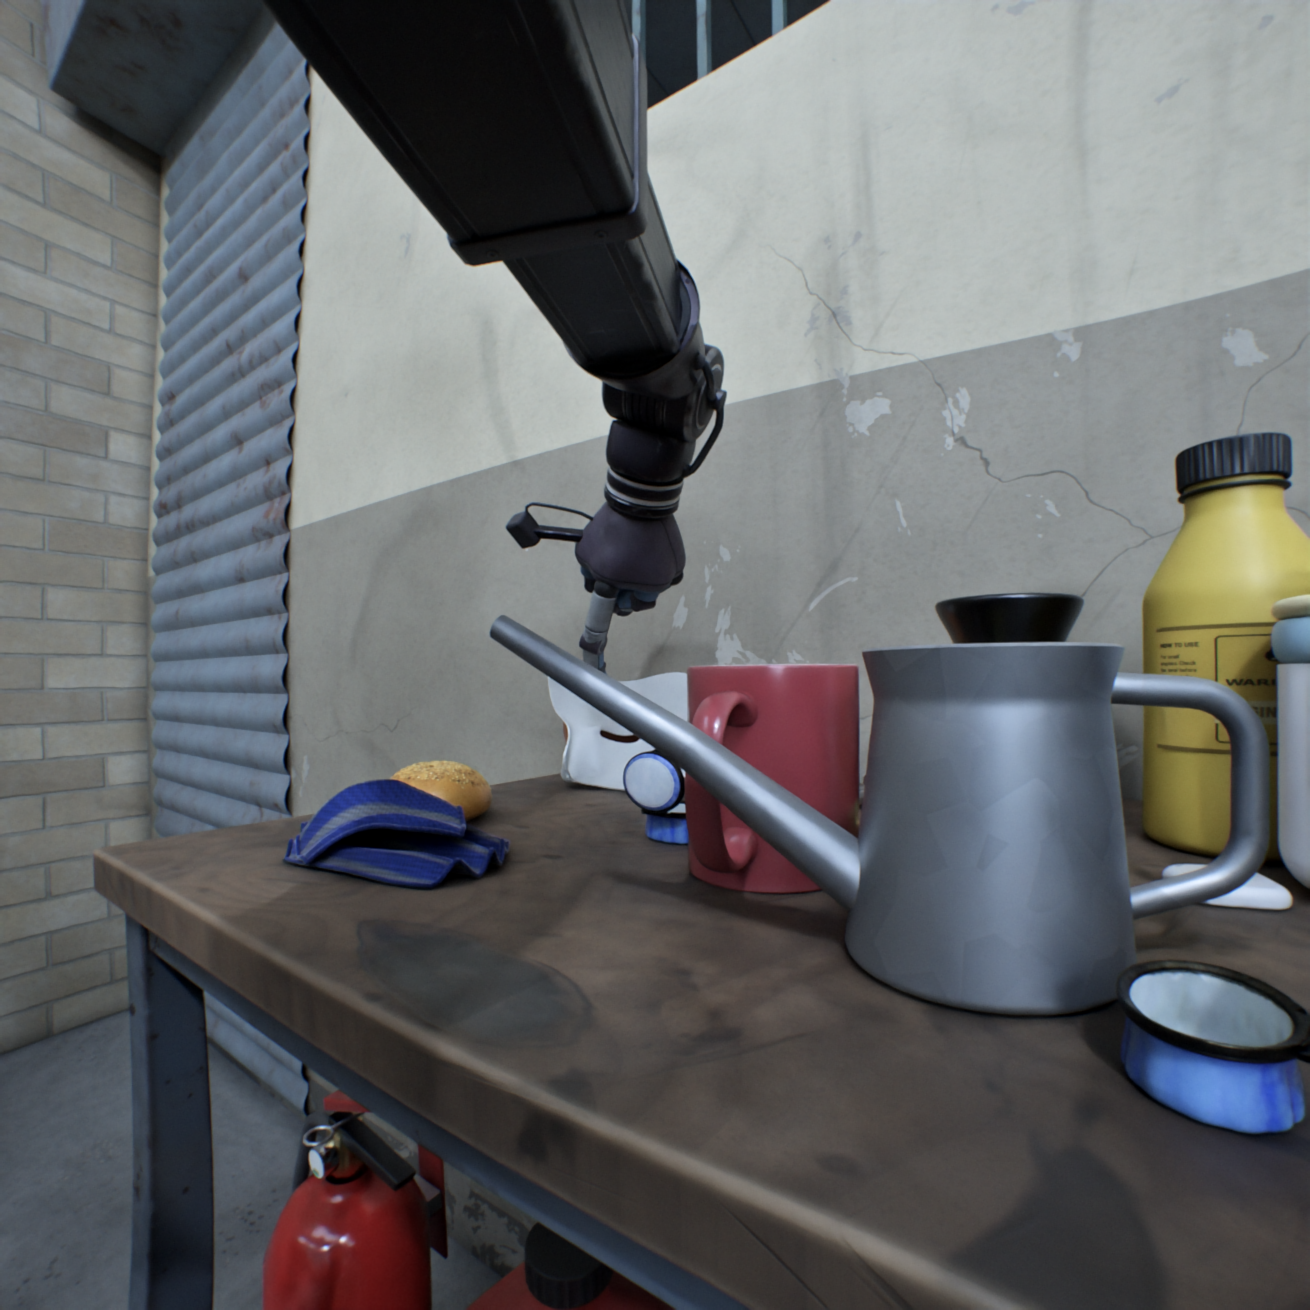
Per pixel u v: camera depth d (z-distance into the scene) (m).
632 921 0.254
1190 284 0.457
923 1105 0.135
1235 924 0.224
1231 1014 0.149
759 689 0.285
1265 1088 0.122
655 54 1.502
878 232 0.588
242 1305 0.846
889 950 0.190
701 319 0.698
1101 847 0.173
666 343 0.357
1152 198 0.469
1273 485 0.306
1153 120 0.469
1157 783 0.331
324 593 1.123
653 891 0.291
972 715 0.180
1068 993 0.166
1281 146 0.431
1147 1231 0.101
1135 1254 0.097
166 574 1.581
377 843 0.331
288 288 1.210
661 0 1.375
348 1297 0.521
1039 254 0.513
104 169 1.584
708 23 0.755
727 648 0.683
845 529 0.613
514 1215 0.869
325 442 1.132
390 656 1.007
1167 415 0.466
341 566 1.091
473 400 0.904
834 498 0.618
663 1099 0.140
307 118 1.197
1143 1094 0.134
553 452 0.818
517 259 0.276
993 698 0.177
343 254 1.119
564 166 0.211
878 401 0.593
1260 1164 0.115
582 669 0.240
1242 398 0.441
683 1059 0.157
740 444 0.673
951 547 0.559
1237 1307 0.090
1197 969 0.155
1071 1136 0.123
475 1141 0.154
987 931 0.172
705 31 0.751
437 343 0.954
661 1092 0.143
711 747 0.229
